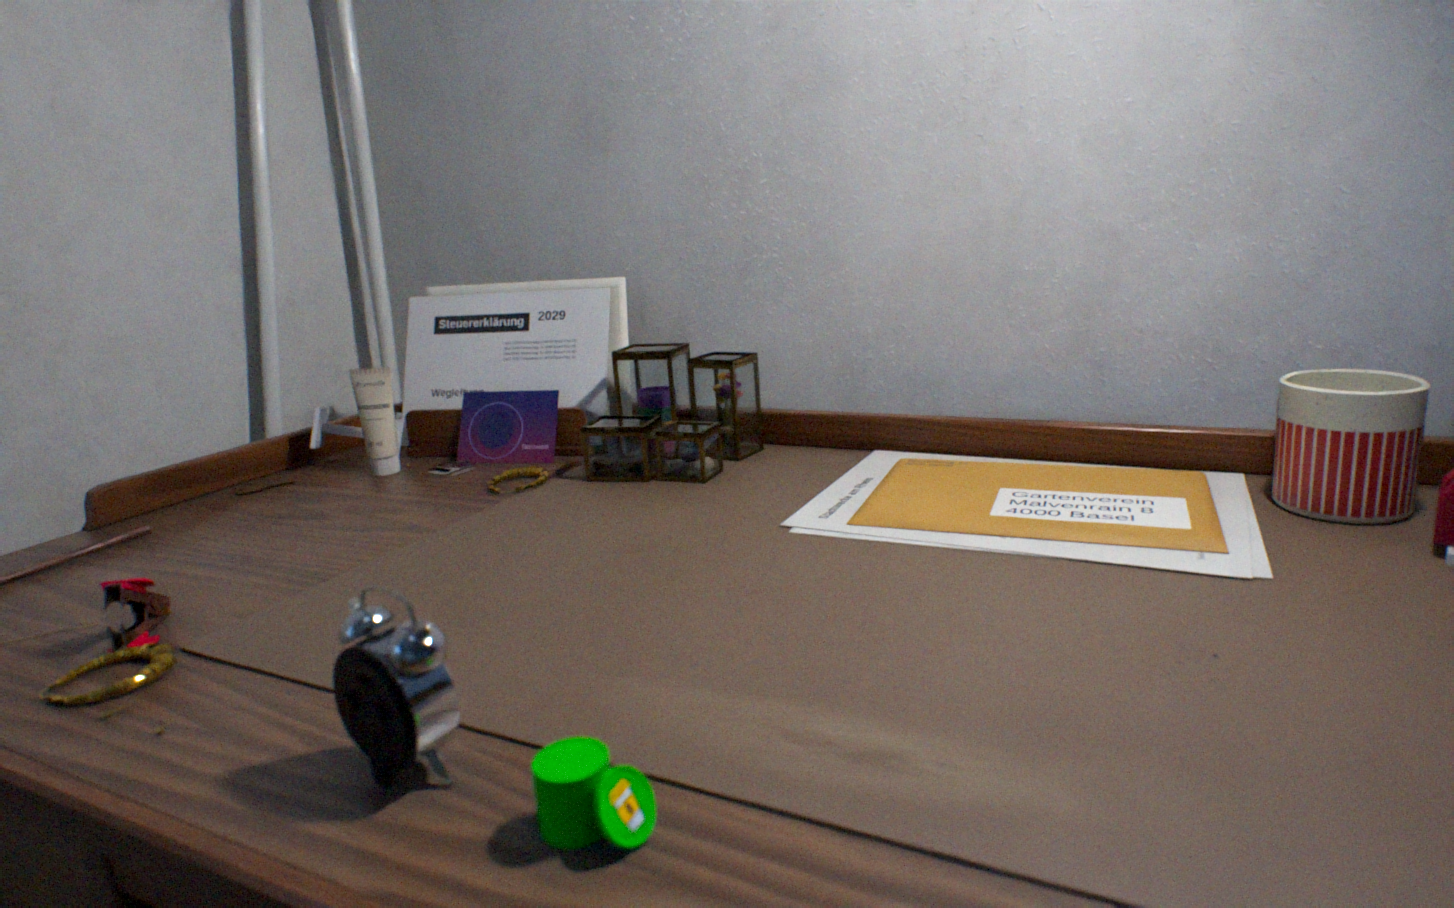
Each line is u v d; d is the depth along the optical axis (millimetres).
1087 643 451
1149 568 535
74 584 634
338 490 828
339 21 1079
